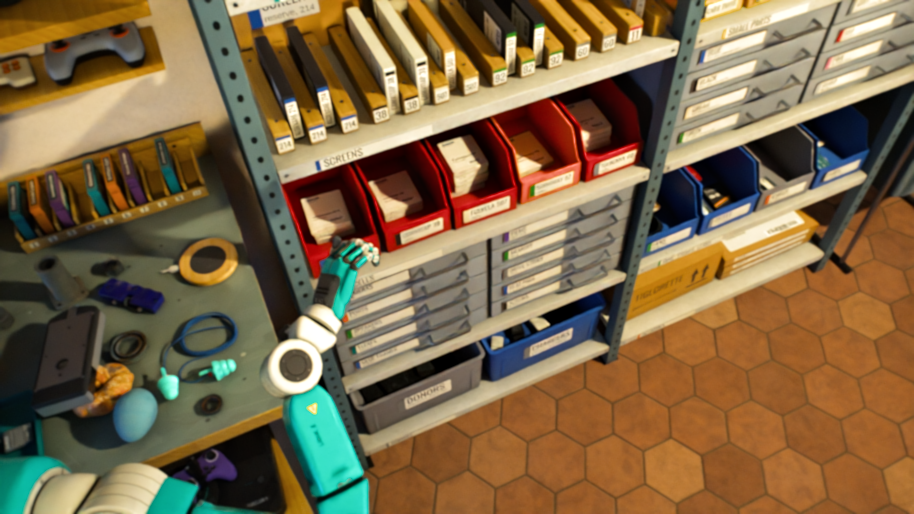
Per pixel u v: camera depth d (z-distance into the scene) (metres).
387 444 1.964
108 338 1.226
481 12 1.279
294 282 1.346
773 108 1.658
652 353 2.226
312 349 0.801
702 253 2.138
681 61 1.374
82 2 0.979
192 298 1.274
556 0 1.405
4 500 0.685
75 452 1.101
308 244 1.469
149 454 1.097
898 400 2.114
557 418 2.101
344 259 0.850
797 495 1.949
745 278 2.269
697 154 1.620
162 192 1.422
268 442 1.833
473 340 1.773
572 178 1.537
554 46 1.267
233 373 1.180
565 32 1.300
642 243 1.788
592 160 1.520
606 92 1.619
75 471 1.083
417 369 2.058
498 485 1.982
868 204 2.583
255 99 1.243
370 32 1.217
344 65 1.278
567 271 1.774
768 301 2.336
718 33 1.366
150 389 1.165
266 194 1.170
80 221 1.361
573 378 2.179
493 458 2.029
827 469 1.991
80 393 1.086
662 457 2.022
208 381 1.172
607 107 1.638
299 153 1.175
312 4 1.281
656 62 1.493
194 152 1.461
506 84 1.272
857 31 1.583
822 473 1.988
